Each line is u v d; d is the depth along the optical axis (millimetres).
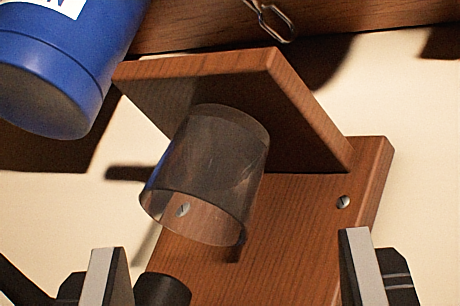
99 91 609
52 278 645
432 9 568
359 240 187
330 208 517
